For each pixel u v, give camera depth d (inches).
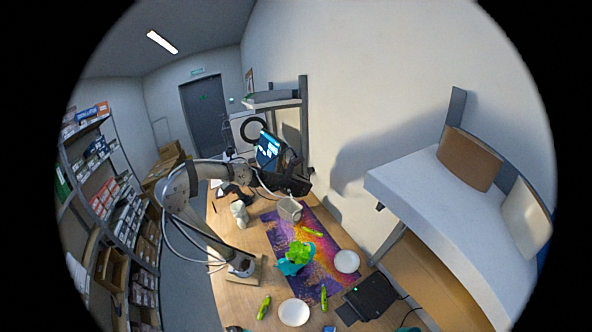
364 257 22.15
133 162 48.16
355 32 9.55
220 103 105.66
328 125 21.80
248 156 59.94
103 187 16.56
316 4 10.04
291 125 35.03
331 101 18.92
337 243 24.83
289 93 23.61
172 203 7.70
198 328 24.97
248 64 61.86
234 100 103.65
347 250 22.20
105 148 16.90
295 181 21.51
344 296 15.50
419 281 5.79
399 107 10.55
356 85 13.84
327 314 15.08
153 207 56.02
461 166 3.88
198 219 11.04
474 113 4.45
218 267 20.22
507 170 2.51
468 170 3.57
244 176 15.74
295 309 15.60
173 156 78.54
